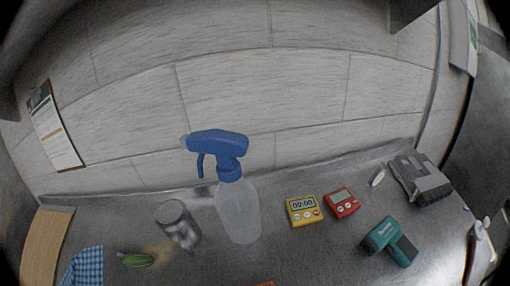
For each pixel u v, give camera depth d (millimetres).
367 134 500
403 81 404
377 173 361
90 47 210
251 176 429
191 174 458
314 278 240
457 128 736
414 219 280
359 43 325
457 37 239
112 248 277
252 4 255
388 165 451
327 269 250
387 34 310
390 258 227
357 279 216
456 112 603
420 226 257
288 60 334
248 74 338
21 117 166
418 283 148
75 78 231
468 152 558
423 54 348
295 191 426
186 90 331
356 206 339
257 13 267
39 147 263
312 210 350
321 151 498
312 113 418
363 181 421
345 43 323
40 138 247
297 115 414
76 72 225
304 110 410
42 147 270
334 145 496
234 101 366
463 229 170
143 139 370
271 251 300
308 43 317
